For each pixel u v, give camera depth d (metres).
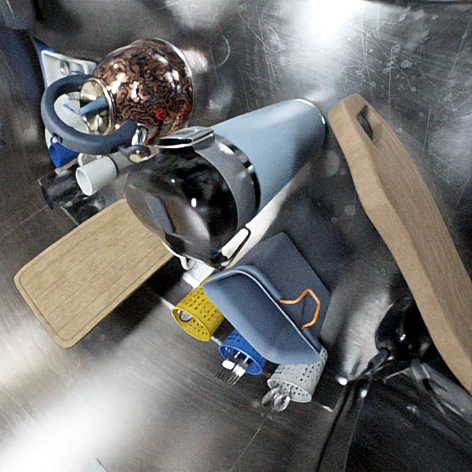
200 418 0.484
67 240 0.532
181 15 0.290
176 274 0.716
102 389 0.475
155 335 0.603
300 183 0.364
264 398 0.509
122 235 0.593
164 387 0.520
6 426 0.371
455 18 0.164
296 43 0.246
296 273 0.404
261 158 0.167
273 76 0.291
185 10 0.282
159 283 0.685
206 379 0.555
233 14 0.257
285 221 0.419
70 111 0.604
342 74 0.240
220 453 0.430
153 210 0.150
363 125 0.264
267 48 0.269
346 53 0.221
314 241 0.407
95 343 0.546
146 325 0.615
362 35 0.198
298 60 0.260
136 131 0.346
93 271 0.515
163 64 0.321
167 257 0.602
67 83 0.313
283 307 0.346
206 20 0.280
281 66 0.277
